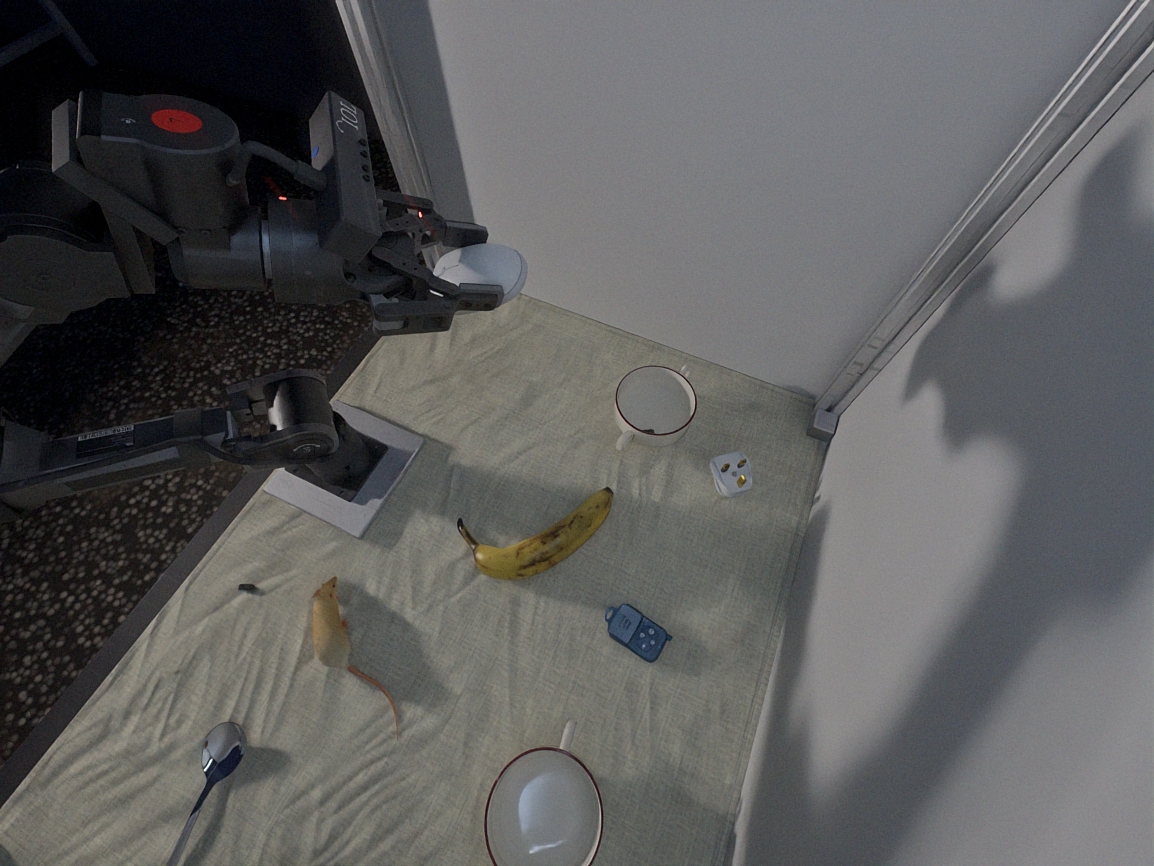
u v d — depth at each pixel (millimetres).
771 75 423
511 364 747
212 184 308
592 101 507
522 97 535
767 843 408
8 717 1254
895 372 541
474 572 604
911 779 275
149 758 513
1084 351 274
